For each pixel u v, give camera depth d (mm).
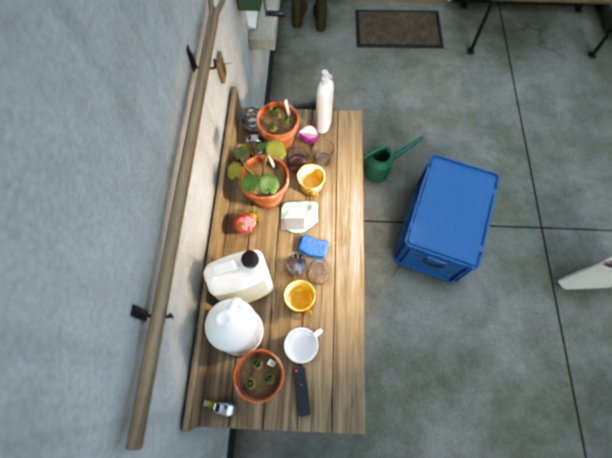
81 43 609
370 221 2439
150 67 855
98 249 678
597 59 2924
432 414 2029
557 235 2400
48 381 562
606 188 2521
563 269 2319
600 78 2857
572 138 2663
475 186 2167
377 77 2858
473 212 2108
